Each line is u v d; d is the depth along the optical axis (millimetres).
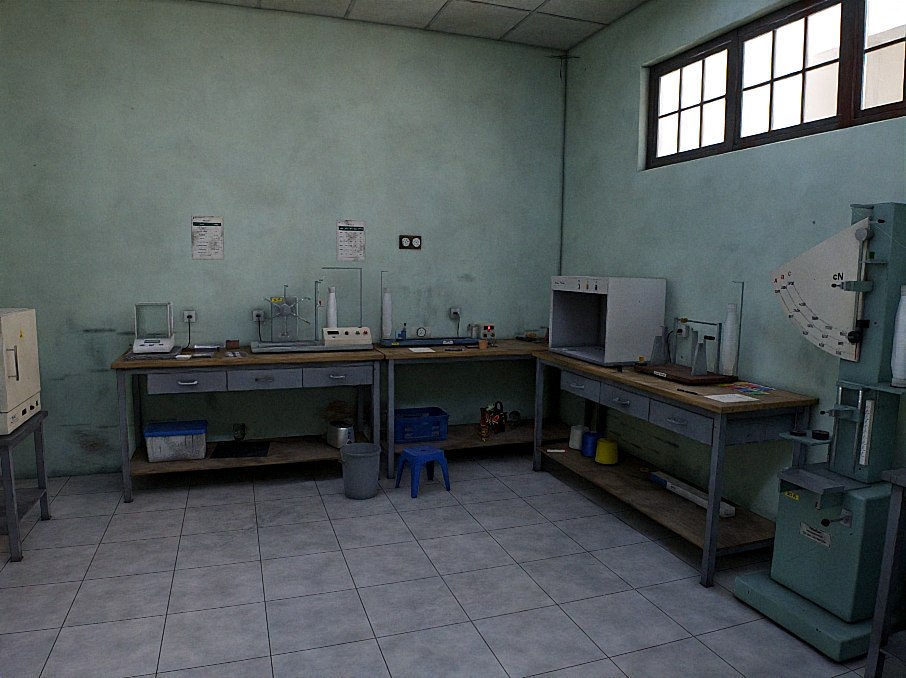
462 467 4476
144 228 4077
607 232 4481
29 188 3820
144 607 2541
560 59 4915
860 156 2604
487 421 4706
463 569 2953
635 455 4233
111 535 3216
